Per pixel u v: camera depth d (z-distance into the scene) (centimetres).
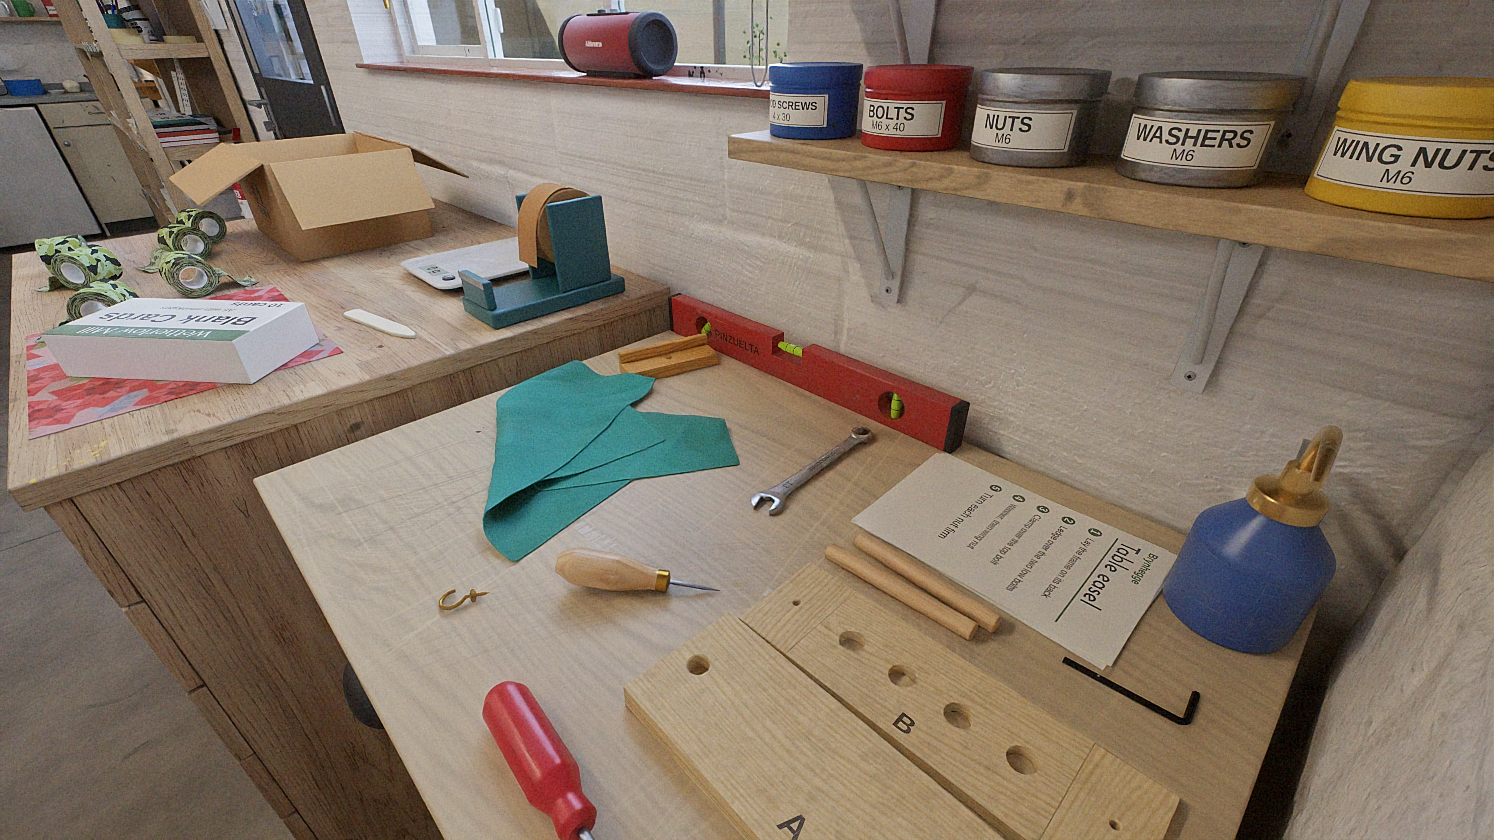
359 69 153.2
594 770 37.0
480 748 38.2
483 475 62.0
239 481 64.6
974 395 65.0
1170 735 38.5
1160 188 37.7
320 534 54.9
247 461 64.4
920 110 48.3
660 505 57.7
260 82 225.5
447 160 135.9
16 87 433.3
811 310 76.5
